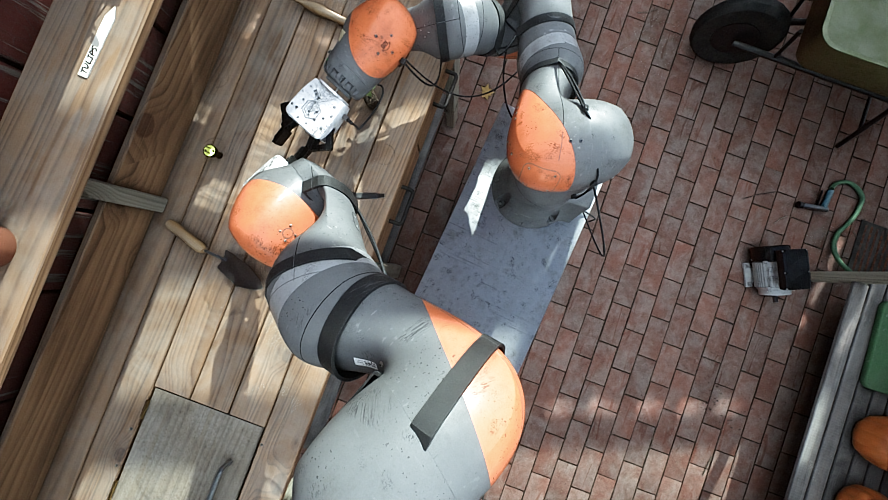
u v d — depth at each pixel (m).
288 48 0.984
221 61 0.979
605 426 1.777
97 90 0.586
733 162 1.840
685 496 1.761
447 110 1.666
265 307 0.947
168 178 0.963
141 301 0.947
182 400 0.937
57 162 0.580
